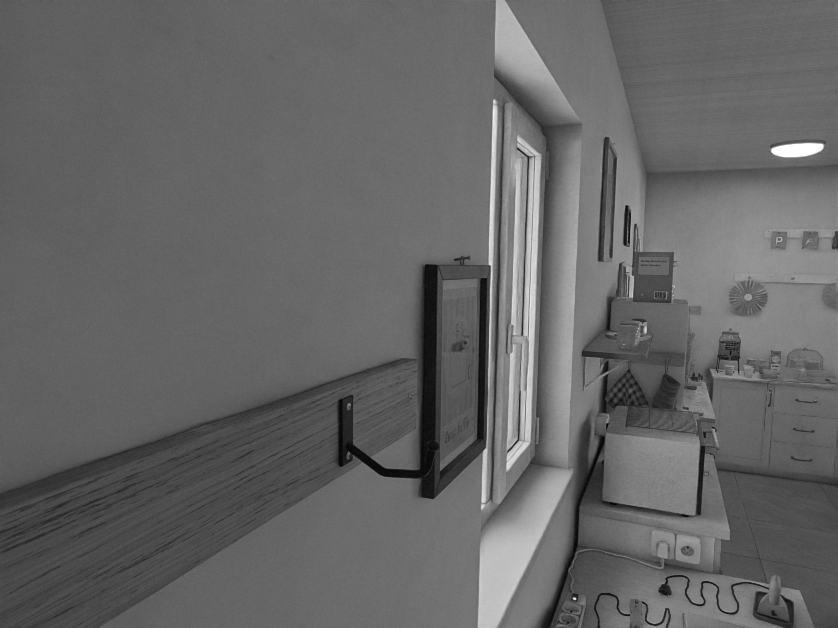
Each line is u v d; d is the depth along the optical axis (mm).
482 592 1101
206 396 359
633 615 1404
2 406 248
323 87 458
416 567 691
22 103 249
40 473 265
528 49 1104
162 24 314
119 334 300
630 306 2598
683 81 2695
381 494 593
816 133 3670
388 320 586
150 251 315
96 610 274
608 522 1925
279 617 442
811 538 3715
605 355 1887
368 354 551
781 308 5014
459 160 751
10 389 251
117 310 298
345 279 504
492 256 1329
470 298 793
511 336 1389
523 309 1689
